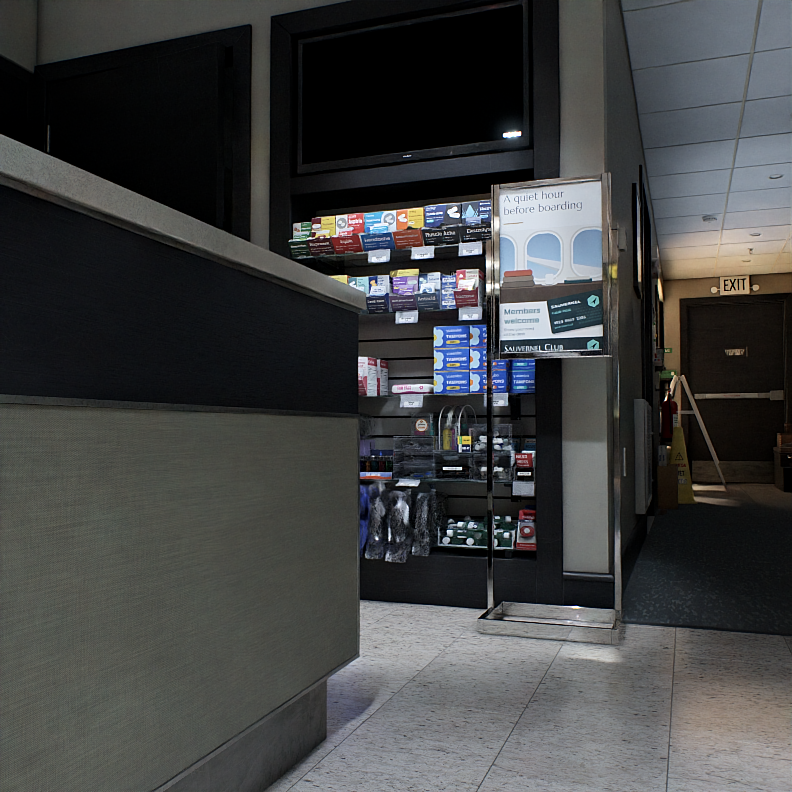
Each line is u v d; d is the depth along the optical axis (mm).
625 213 3669
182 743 1079
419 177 2923
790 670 2069
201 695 1122
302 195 3201
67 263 890
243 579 1232
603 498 2677
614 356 2469
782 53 3935
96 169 3399
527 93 2821
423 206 3157
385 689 1917
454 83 2916
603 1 2771
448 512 3078
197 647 1114
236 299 1223
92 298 926
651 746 1569
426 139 2945
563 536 2717
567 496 2717
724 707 1791
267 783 1384
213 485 1157
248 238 3154
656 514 5994
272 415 1325
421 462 2954
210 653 1144
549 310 2549
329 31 3099
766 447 9418
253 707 1255
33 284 843
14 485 815
